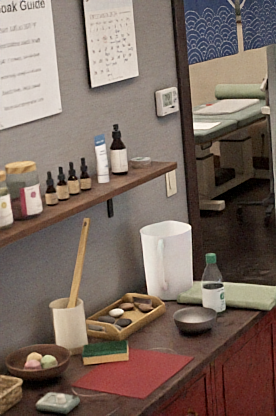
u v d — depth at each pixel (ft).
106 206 10.254
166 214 11.415
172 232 10.765
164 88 11.216
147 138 10.933
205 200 24.561
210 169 24.987
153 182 11.105
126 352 8.785
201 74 29.560
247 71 28.720
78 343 9.063
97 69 9.831
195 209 11.951
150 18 10.850
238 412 9.651
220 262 20.267
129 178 9.653
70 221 9.680
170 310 10.081
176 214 11.633
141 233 10.340
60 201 8.907
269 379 10.327
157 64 11.044
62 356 8.770
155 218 11.190
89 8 9.637
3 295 8.788
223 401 9.314
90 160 9.939
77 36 9.605
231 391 9.465
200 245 12.124
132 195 10.710
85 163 9.250
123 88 10.425
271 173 23.504
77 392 8.231
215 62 29.200
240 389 9.657
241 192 26.361
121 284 10.604
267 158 29.099
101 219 10.181
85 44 9.738
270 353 10.302
